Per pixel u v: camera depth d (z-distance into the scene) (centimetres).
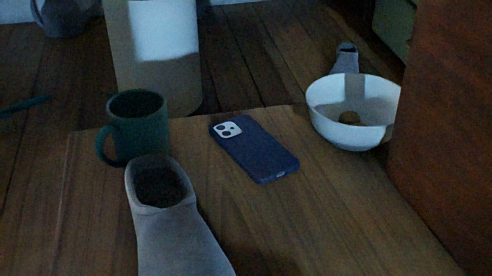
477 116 49.1
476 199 51.5
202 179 69.0
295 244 59.5
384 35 175.9
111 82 174.7
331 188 67.2
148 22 133.0
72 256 58.5
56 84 174.1
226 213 63.7
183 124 79.6
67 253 58.8
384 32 175.5
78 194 66.9
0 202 127.2
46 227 120.1
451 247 57.3
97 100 165.4
